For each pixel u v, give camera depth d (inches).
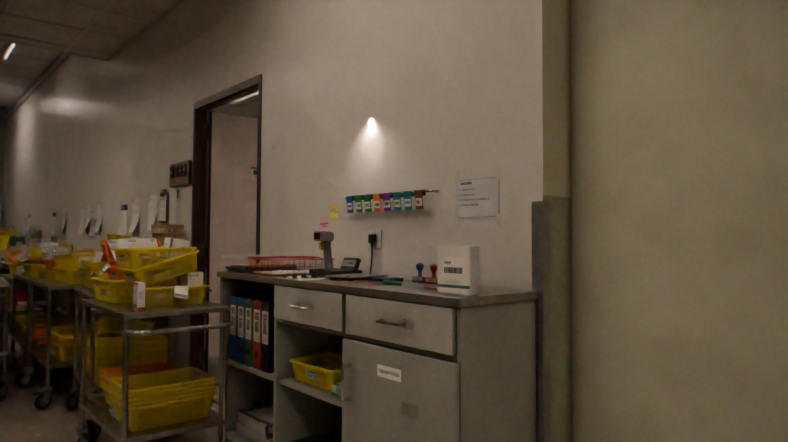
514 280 79.77
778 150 62.04
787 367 60.88
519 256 79.25
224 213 168.41
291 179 124.91
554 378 77.46
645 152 73.14
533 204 77.66
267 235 132.21
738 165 64.99
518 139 79.88
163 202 181.05
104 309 101.47
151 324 143.61
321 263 107.24
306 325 91.95
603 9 77.98
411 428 72.04
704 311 67.32
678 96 70.20
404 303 73.85
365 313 79.81
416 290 76.39
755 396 63.07
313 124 118.93
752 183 63.87
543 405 75.65
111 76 231.91
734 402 64.64
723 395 65.52
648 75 73.08
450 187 89.36
